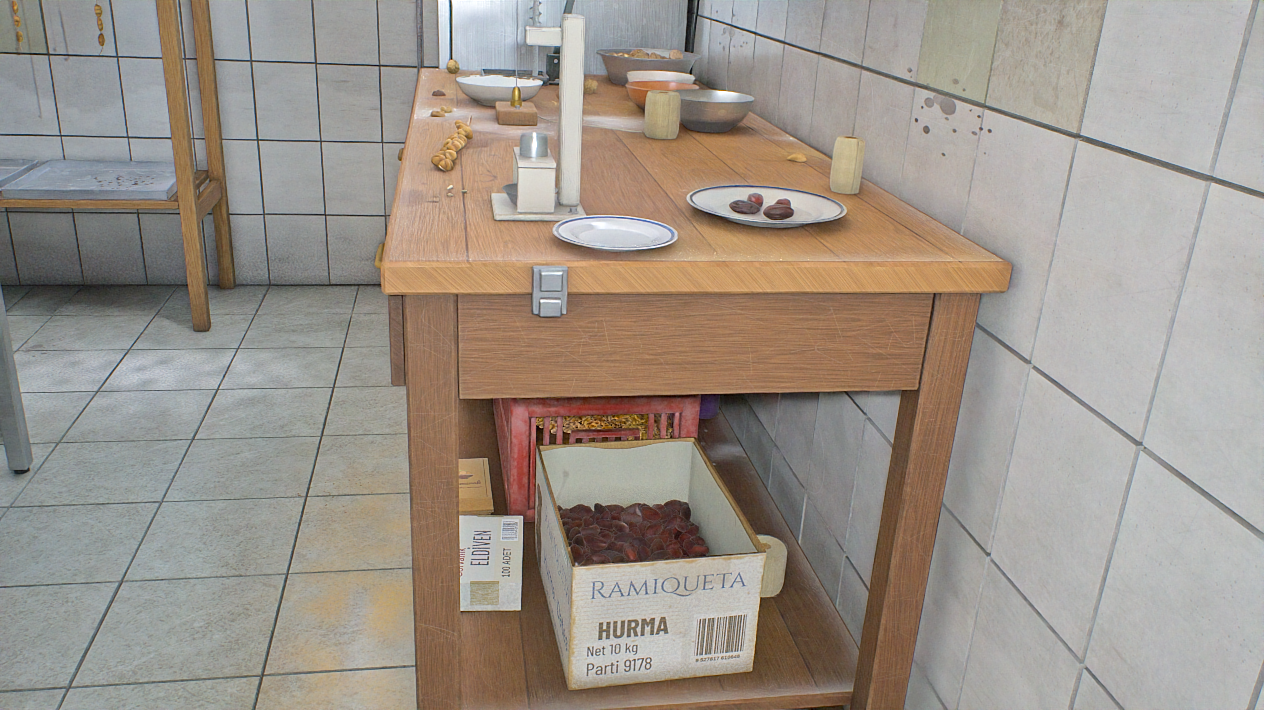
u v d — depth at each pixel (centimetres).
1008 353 118.9
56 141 330.3
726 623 144.0
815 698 144.5
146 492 225.2
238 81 332.3
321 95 338.0
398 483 234.4
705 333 115.5
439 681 126.5
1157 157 93.5
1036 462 113.6
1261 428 82.0
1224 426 85.9
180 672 172.0
